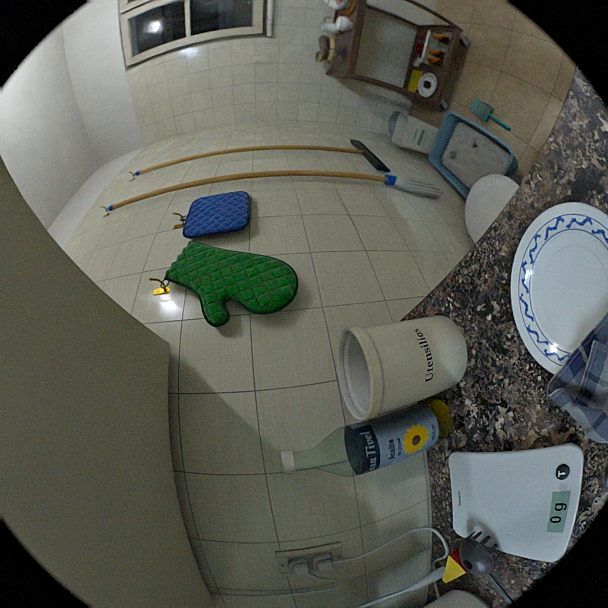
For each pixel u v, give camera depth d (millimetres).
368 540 197
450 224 640
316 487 260
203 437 288
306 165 738
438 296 273
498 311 164
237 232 516
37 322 73
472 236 554
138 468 154
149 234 508
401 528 205
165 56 454
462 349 213
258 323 399
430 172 906
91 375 132
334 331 401
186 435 285
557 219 67
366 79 601
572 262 62
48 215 542
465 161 722
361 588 122
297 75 807
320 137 967
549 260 88
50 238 84
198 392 326
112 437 134
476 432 176
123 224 536
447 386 219
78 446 83
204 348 366
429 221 624
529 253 108
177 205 577
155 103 737
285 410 325
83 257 461
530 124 247
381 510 232
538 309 106
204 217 497
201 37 415
